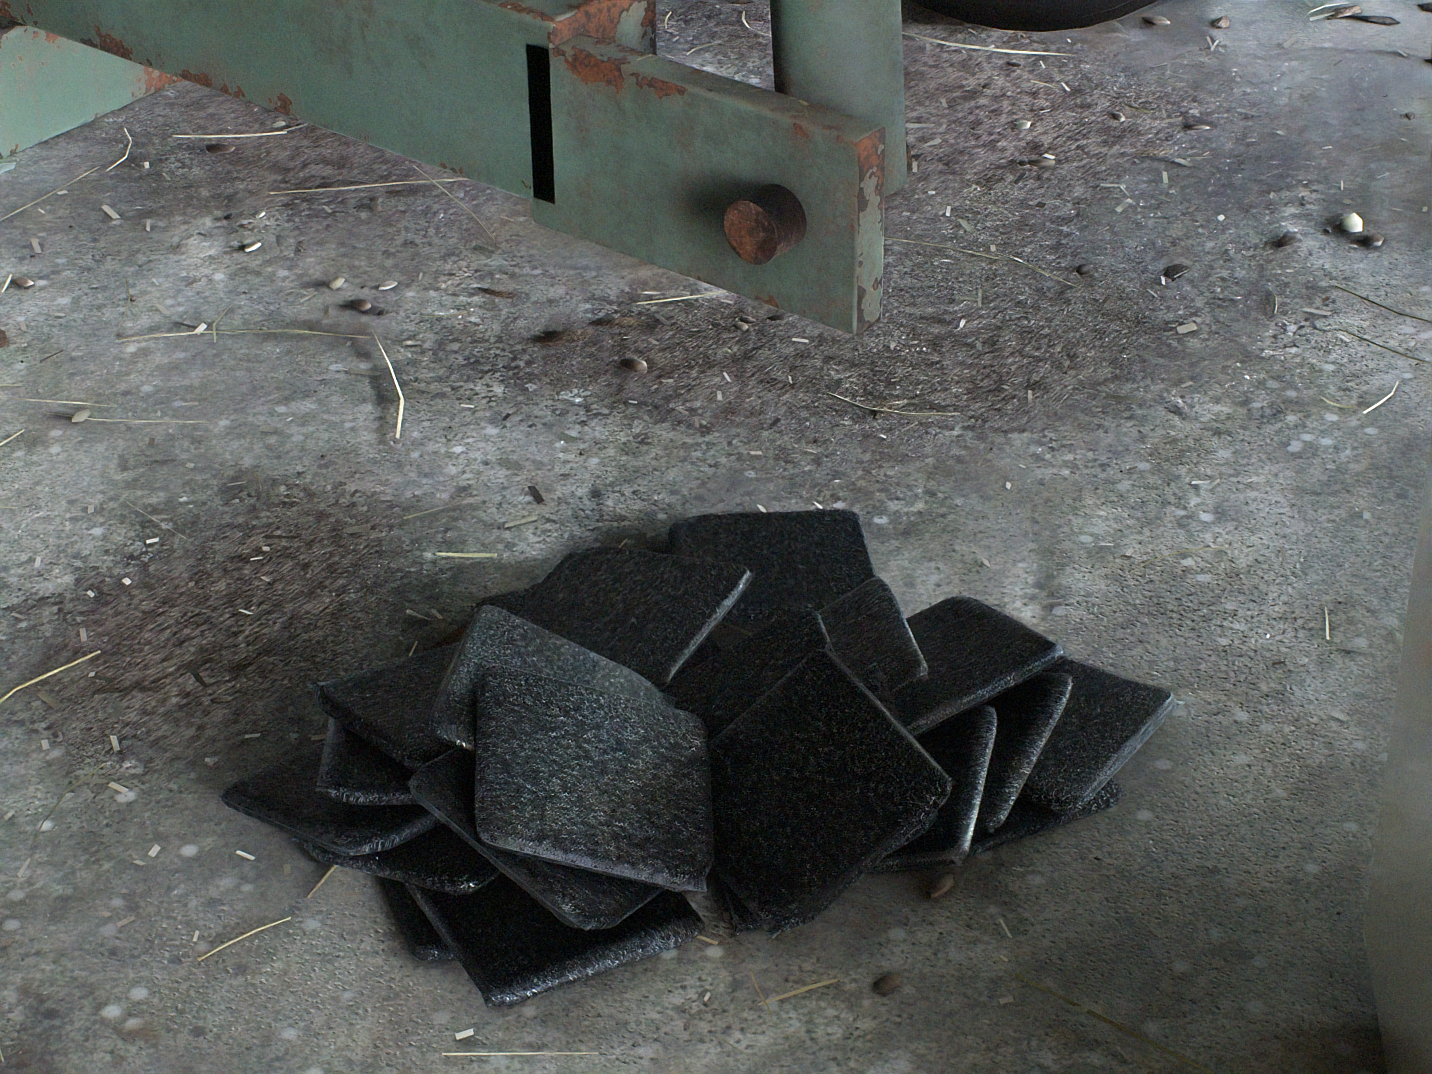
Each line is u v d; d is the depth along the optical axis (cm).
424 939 161.6
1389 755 153.5
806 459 207.2
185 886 167.8
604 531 199.4
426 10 130.4
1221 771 175.9
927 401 213.7
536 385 216.3
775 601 188.2
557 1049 155.9
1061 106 257.2
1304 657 185.9
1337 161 247.6
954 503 202.0
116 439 210.5
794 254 122.8
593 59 125.4
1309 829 171.1
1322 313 224.0
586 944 159.2
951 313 225.4
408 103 133.8
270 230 238.7
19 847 170.9
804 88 120.9
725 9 276.8
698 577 188.2
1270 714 180.7
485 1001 156.4
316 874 168.5
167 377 218.1
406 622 190.1
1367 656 185.9
